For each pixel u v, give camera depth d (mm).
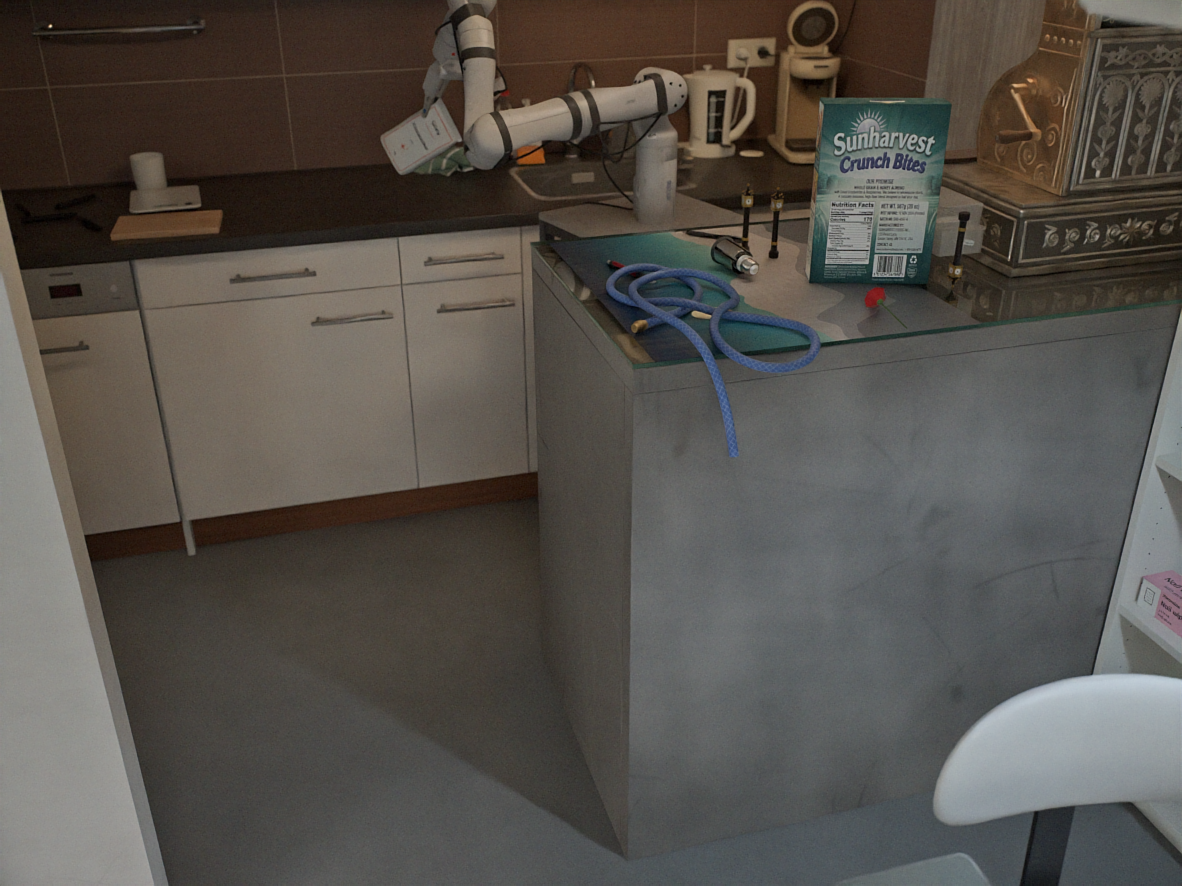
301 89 3129
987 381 1817
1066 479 1959
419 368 2939
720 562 1825
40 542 1482
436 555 3001
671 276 1921
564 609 2307
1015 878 2029
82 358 2688
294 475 2971
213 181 3119
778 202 2010
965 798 1172
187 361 2762
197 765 2299
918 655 2045
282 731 2389
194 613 2772
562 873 2045
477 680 2536
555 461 2206
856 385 1749
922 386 1785
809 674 1990
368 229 2725
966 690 2122
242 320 2756
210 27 2999
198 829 2145
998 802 1197
